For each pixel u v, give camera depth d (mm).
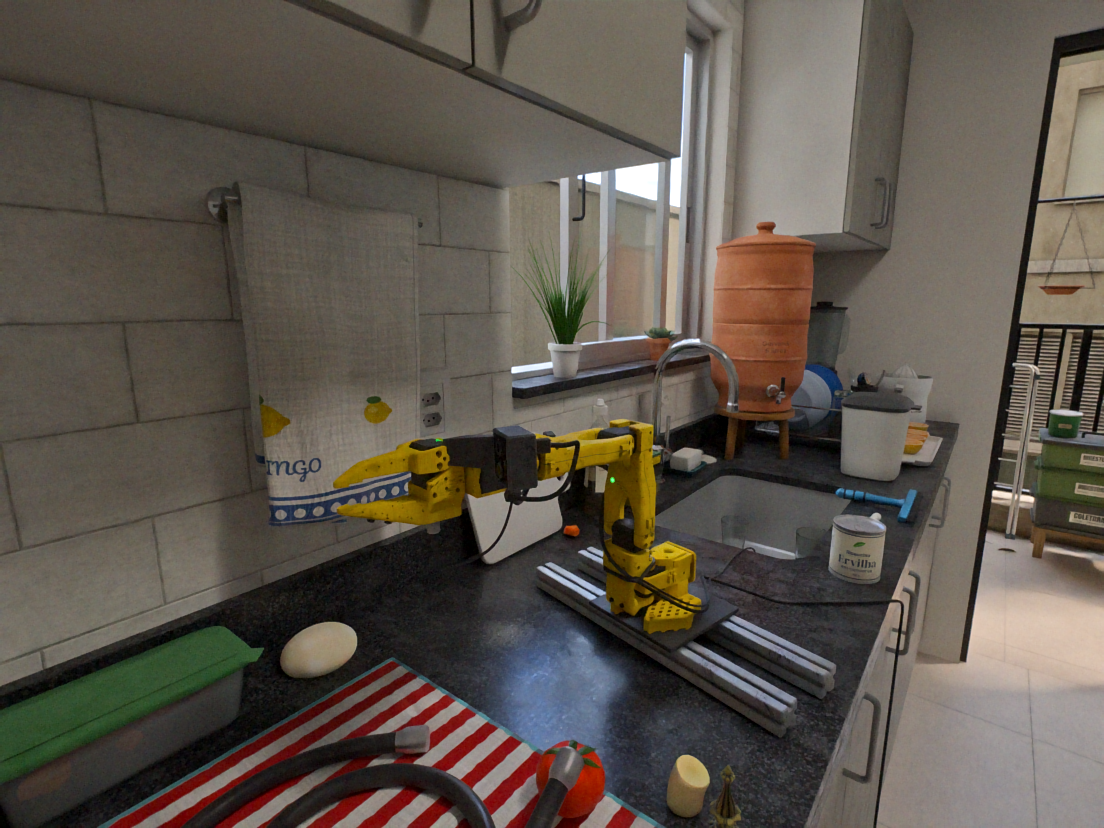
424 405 844
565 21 520
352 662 668
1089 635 2268
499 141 646
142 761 524
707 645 702
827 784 533
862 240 1716
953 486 2015
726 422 1787
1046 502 2875
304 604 713
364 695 611
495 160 734
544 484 1037
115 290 539
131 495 569
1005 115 1779
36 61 431
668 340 1416
